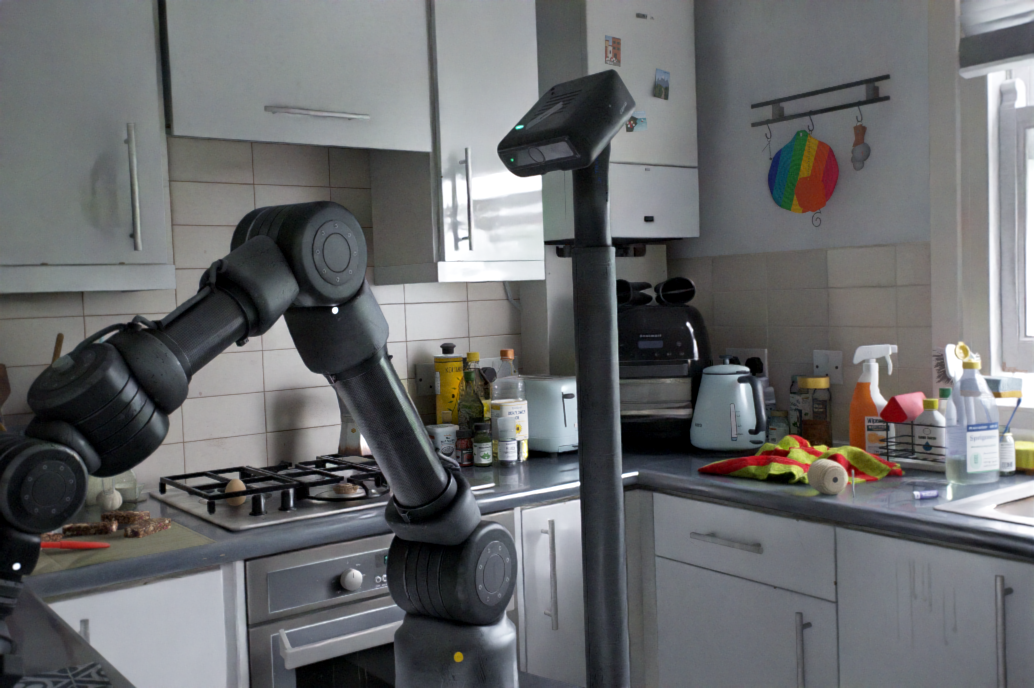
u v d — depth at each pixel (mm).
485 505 2142
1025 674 1709
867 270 2598
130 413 863
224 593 1851
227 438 2456
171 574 1799
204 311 953
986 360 2369
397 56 2346
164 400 894
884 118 2545
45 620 1406
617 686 1237
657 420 2685
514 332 2954
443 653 1241
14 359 2181
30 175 1898
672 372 2620
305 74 2213
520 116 2555
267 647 1882
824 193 2653
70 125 1937
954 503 1907
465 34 2454
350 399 1143
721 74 2953
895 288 2538
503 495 2173
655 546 2394
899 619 1890
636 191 2790
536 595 2252
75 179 1943
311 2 2219
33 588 1632
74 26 1939
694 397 2666
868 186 2591
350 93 2277
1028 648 1702
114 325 897
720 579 2237
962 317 2408
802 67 2730
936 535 1800
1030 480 2118
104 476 877
